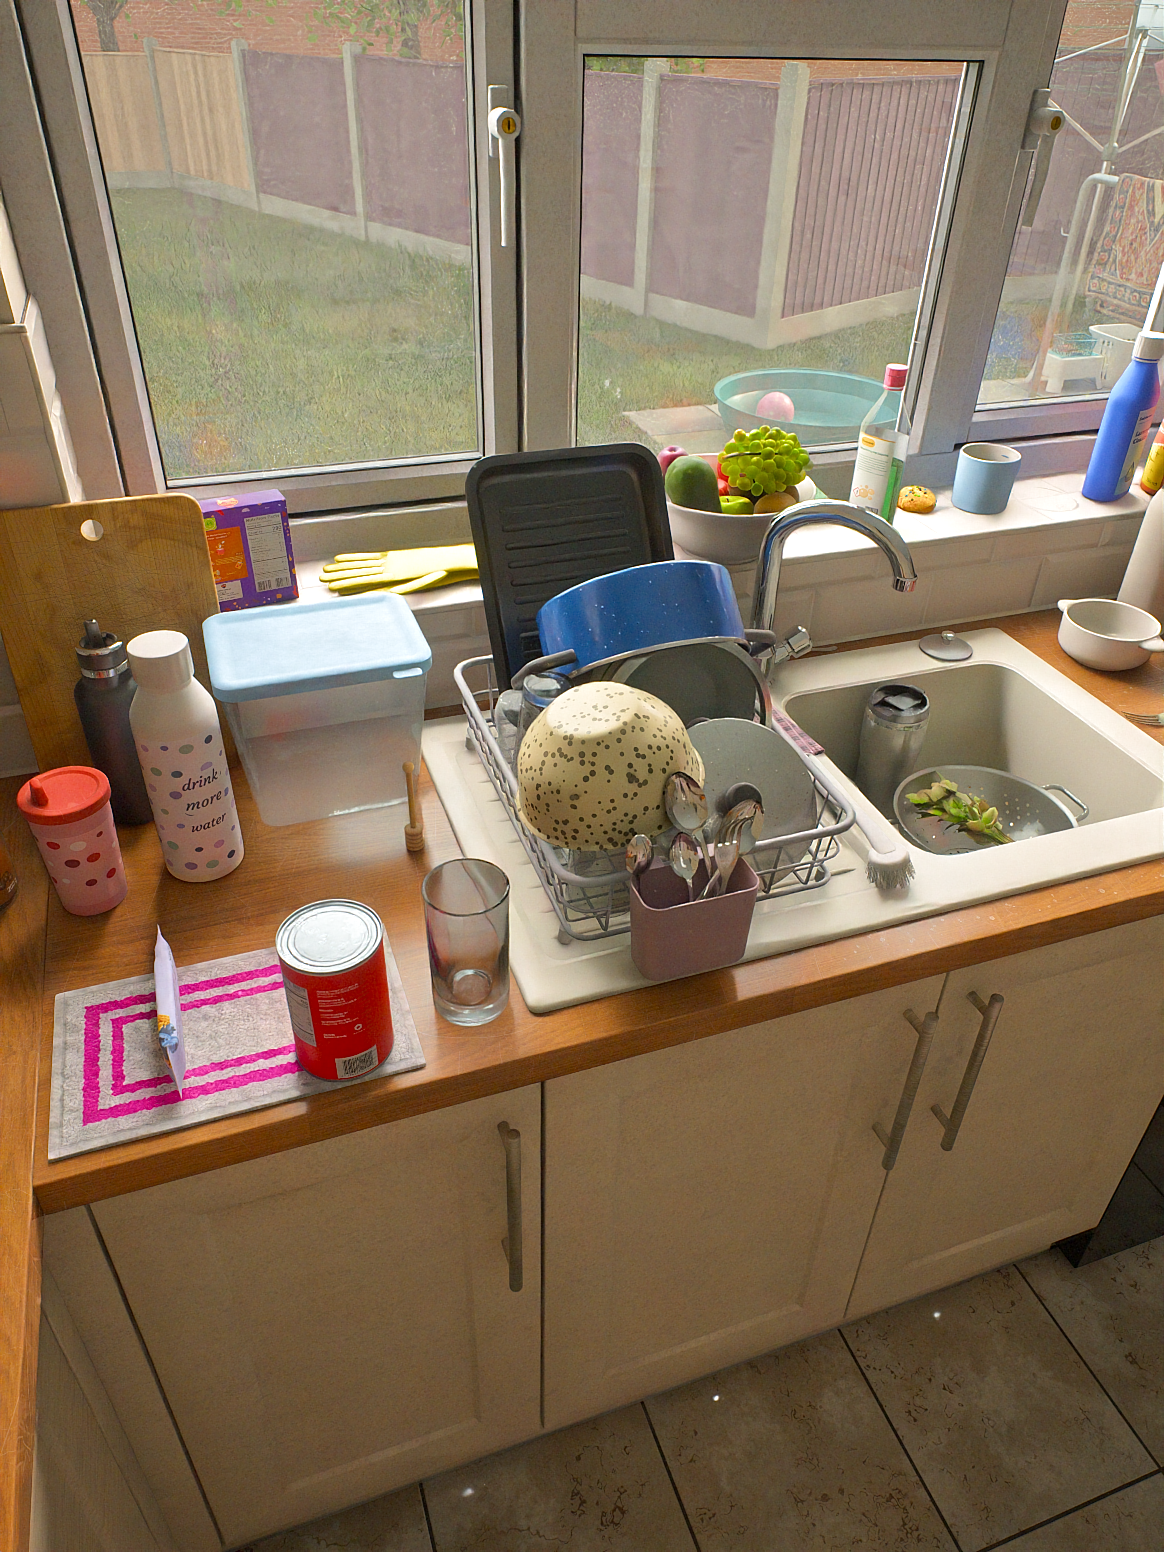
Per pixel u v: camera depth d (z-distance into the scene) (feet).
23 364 3.504
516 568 4.380
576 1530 4.814
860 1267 4.864
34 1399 2.480
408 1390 4.157
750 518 4.552
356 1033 2.981
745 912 3.285
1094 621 5.343
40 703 3.964
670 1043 3.373
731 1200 4.193
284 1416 3.961
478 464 4.205
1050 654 5.259
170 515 3.856
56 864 3.469
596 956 3.482
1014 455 5.407
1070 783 4.860
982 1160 4.729
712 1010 3.353
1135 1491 4.996
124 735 3.776
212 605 4.029
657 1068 3.532
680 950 3.281
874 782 4.956
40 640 3.878
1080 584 5.667
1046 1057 4.415
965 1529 4.854
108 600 3.901
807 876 3.665
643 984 3.404
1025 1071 4.420
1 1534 2.165
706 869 3.386
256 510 4.214
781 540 4.487
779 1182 4.241
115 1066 3.095
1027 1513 4.912
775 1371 5.396
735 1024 3.433
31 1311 2.585
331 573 4.568
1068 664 5.183
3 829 3.973
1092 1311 5.686
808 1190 4.354
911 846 3.982
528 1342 4.226
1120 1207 5.540
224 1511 4.150
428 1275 3.775
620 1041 3.283
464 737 4.495
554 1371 4.427
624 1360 4.625
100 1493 3.176
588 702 3.402
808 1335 5.507
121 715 3.733
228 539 4.219
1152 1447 5.152
